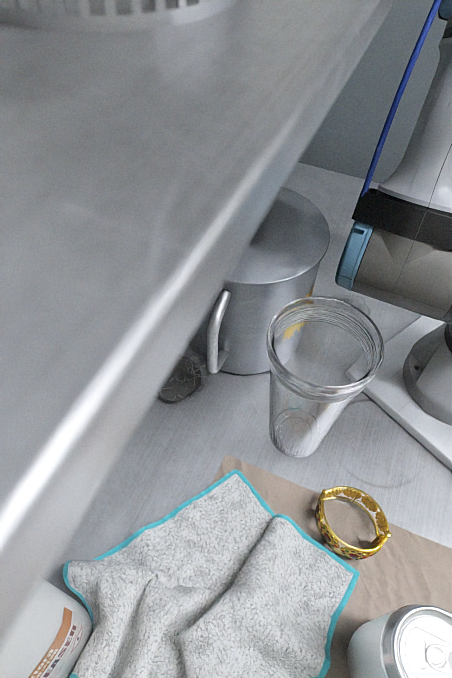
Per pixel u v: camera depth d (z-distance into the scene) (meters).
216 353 0.482
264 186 0.100
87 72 0.117
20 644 0.286
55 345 0.065
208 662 0.371
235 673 0.381
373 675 0.338
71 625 0.346
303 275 0.467
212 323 0.452
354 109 0.829
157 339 0.071
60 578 0.442
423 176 0.416
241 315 0.489
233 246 0.093
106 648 0.371
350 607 0.433
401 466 0.518
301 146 0.121
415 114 0.795
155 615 0.381
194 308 0.083
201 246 0.079
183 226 0.082
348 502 0.493
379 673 0.325
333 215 0.785
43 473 0.055
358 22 0.143
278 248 0.466
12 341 0.066
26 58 0.121
